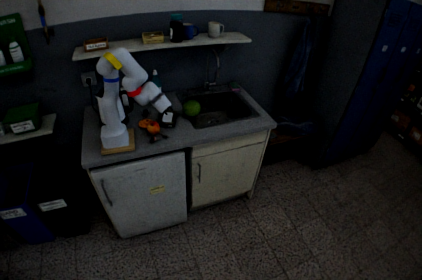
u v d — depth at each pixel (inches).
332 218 78.45
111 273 60.22
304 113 92.93
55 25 45.42
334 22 70.05
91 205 77.06
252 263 65.75
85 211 70.44
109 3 47.39
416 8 55.24
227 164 65.22
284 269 64.37
